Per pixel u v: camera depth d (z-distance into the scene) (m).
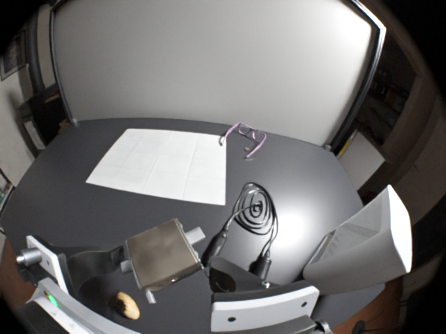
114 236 0.242
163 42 0.341
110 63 0.370
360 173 0.884
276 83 0.436
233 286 0.065
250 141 0.529
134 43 0.327
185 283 0.208
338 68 0.315
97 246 0.083
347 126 0.472
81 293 0.137
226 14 0.262
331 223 0.315
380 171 0.734
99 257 0.075
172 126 0.545
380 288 0.136
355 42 0.191
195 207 0.318
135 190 0.326
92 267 0.068
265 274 0.208
